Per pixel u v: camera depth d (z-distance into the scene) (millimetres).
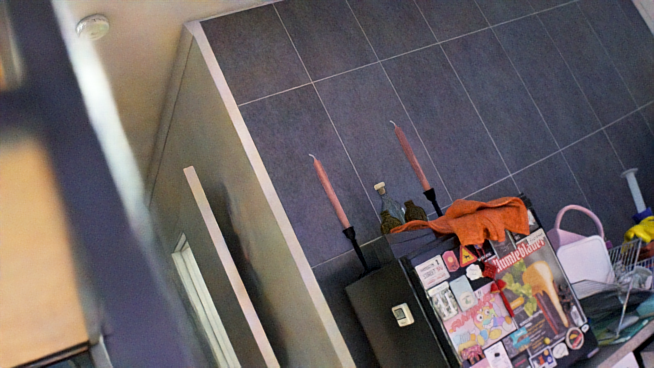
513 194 2373
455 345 1502
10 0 201
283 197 2152
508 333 1546
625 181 2542
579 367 1564
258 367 2389
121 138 3085
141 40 2320
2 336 564
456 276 1580
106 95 2597
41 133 185
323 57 2421
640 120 2713
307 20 2475
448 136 2409
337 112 2337
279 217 2118
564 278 1651
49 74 193
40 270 388
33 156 228
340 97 2366
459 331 1520
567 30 2821
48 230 318
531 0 2839
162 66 2583
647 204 2523
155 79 2663
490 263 1618
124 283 173
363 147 2302
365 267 1971
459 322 1530
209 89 2346
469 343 1512
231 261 2299
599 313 2029
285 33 2426
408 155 2088
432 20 2630
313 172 2215
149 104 2867
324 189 2199
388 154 2314
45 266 384
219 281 2539
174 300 175
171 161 3225
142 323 170
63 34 200
